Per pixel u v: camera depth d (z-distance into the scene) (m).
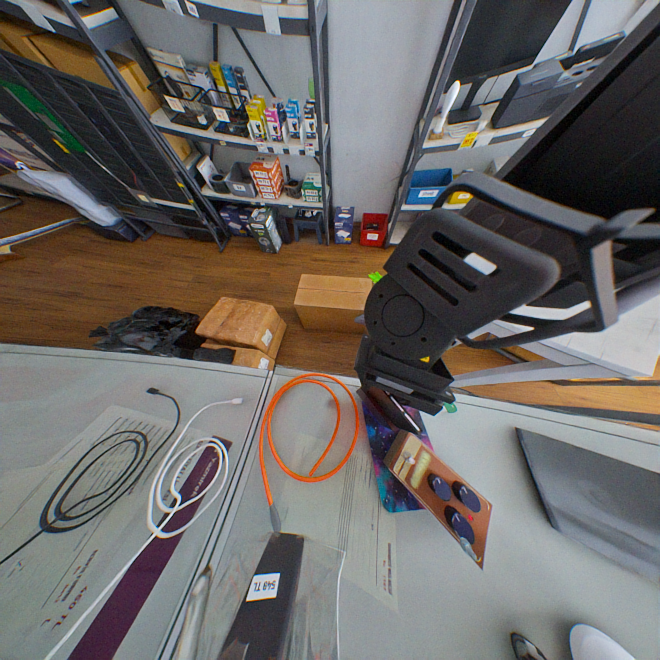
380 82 1.338
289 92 1.428
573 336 0.389
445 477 0.265
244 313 1.180
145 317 1.314
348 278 1.253
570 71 1.173
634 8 1.235
